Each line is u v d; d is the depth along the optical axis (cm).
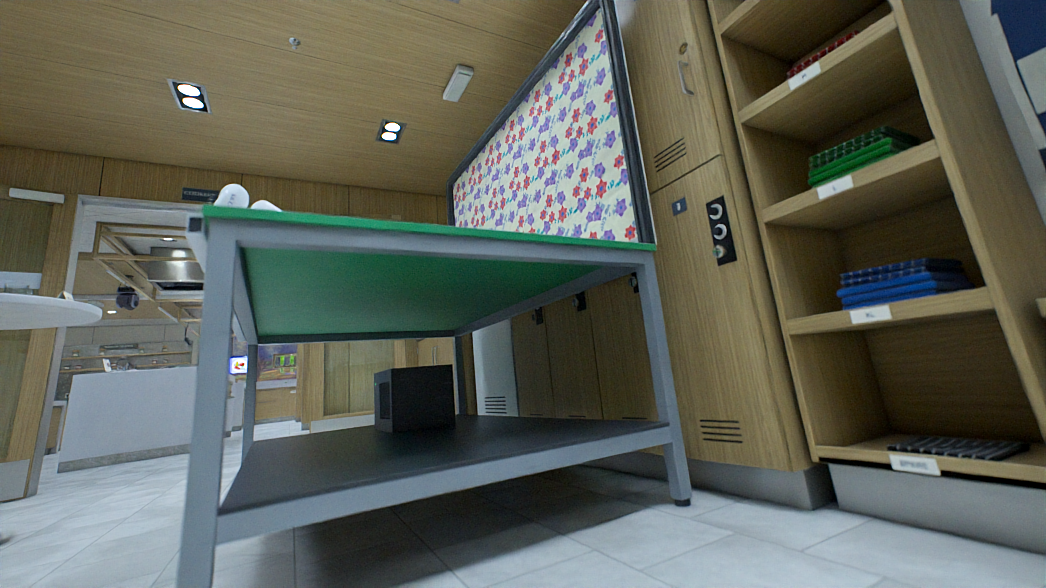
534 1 252.4
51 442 814.7
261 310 174.1
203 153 367.3
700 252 138.3
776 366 120.1
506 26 268.1
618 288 172.6
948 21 113.5
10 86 280.9
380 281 148.5
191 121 326.1
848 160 116.6
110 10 234.8
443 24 261.8
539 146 213.4
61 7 231.6
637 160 152.5
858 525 102.3
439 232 108.5
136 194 363.8
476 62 295.5
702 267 137.5
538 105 215.6
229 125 334.6
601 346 180.9
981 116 106.9
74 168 350.3
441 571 99.3
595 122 176.0
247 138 352.7
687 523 113.4
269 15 244.4
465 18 259.1
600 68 174.3
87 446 450.8
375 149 387.5
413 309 204.7
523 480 181.8
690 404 140.1
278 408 1103.9
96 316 209.0
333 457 127.7
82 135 331.9
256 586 102.9
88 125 321.5
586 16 180.5
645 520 118.8
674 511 123.7
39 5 229.9
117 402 468.2
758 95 144.2
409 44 274.2
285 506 80.8
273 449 170.0
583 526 119.1
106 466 446.4
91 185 352.3
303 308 178.4
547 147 207.0
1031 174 110.6
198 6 235.8
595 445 116.5
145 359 1042.3
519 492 162.7
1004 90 115.1
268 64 278.9
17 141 333.2
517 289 183.9
